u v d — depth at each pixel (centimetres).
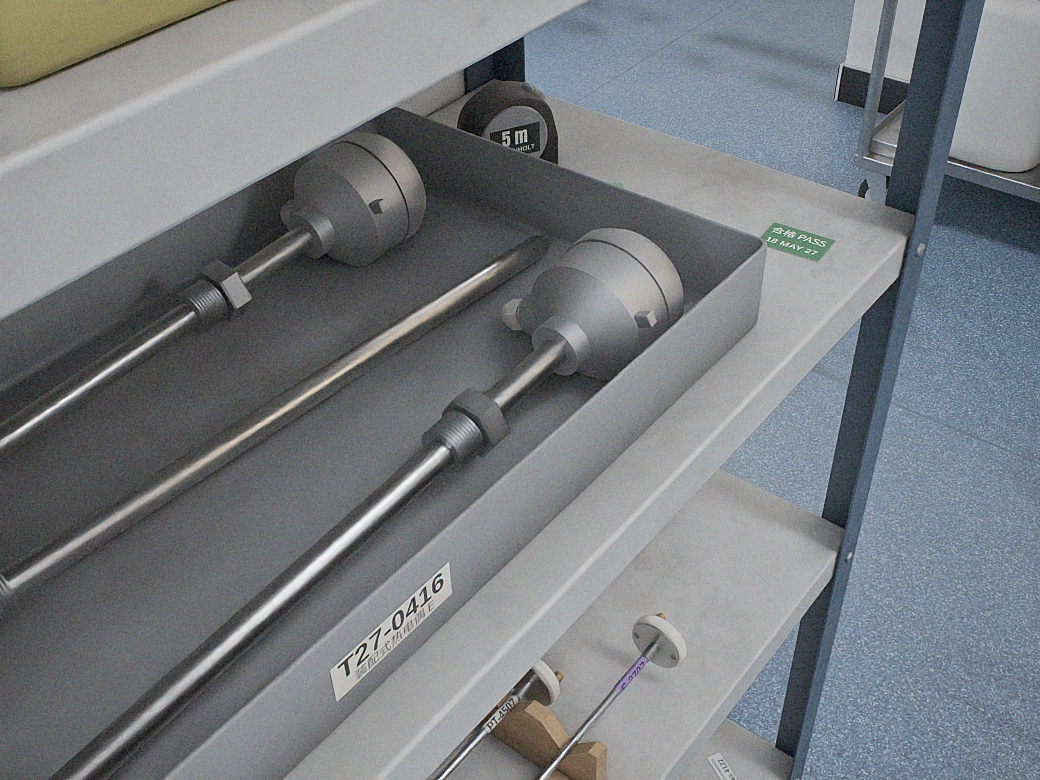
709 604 95.7
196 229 76.0
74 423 66.3
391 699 51.6
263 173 30.1
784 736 124.5
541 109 83.4
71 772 46.0
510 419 65.4
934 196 78.9
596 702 88.8
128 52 28.3
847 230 79.8
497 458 63.0
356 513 55.1
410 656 53.4
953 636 153.7
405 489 56.4
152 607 55.7
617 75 287.3
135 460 63.8
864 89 267.1
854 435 95.8
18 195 24.8
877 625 155.5
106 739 46.9
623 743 86.0
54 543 53.9
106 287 72.1
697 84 282.1
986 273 217.3
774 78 283.3
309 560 53.1
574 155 89.1
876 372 91.0
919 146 78.6
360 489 61.5
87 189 26.1
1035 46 199.9
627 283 63.0
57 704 51.6
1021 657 150.8
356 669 49.6
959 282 215.3
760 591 96.6
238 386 68.4
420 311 69.6
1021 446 181.1
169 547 58.7
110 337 72.5
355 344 71.2
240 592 56.3
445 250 78.9
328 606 55.4
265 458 63.6
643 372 61.1
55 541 54.0
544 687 83.9
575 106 95.5
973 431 184.1
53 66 27.1
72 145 25.3
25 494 62.0
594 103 276.0
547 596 55.9
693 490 65.1
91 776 46.2
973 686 147.6
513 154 77.8
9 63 26.3
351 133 76.1
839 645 153.1
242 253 79.4
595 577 58.7
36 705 51.6
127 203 27.1
